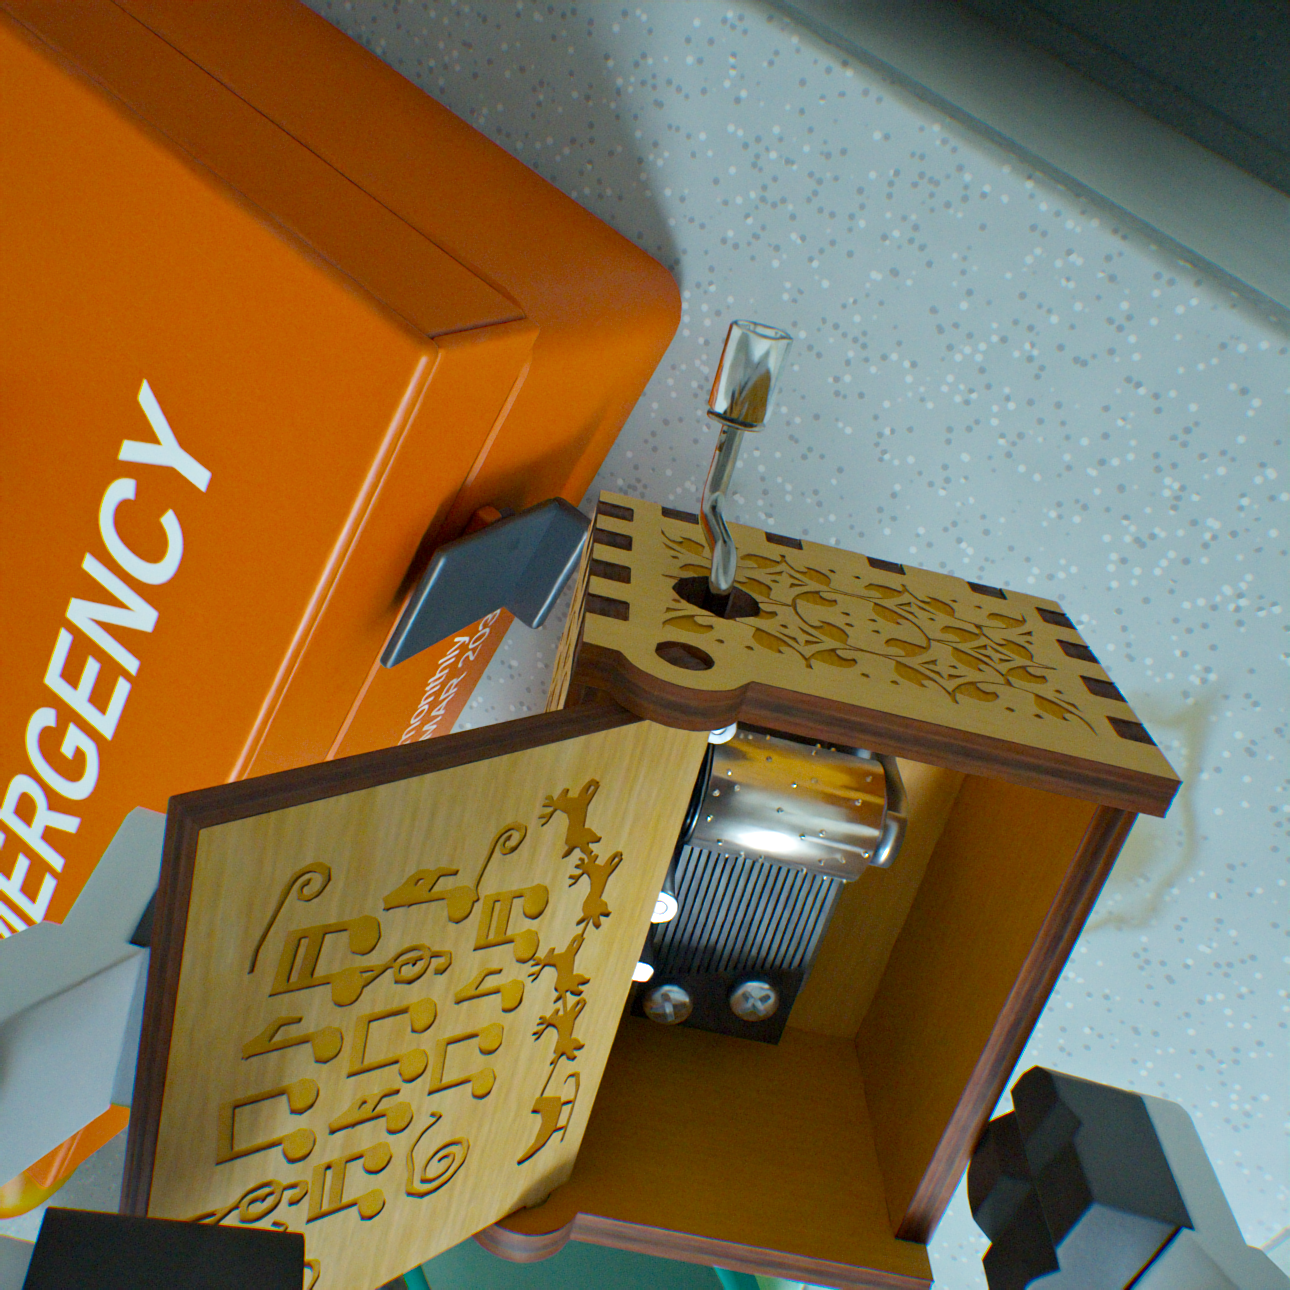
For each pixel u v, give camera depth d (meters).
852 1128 0.151
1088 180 0.411
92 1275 0.068
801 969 0.146
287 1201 0.103
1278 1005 0.310
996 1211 0.127
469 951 0.103
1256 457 0.275
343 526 0.240
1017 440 0.296
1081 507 0.294
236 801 0.082
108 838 0.297
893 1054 0.151
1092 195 0.289
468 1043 0.109
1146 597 0.294
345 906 0.091
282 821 0.083
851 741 0.109
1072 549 0.298
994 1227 0.127
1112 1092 0.125
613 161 0.317
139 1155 0.092
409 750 0.092
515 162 0.318
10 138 0.245
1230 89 1.028
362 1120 0.105
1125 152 0.571
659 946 0.145
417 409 0.231
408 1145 0.111
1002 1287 0.121
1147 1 1.033
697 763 0.113
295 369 0.233
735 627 0.115
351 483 0.236
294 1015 0.093
